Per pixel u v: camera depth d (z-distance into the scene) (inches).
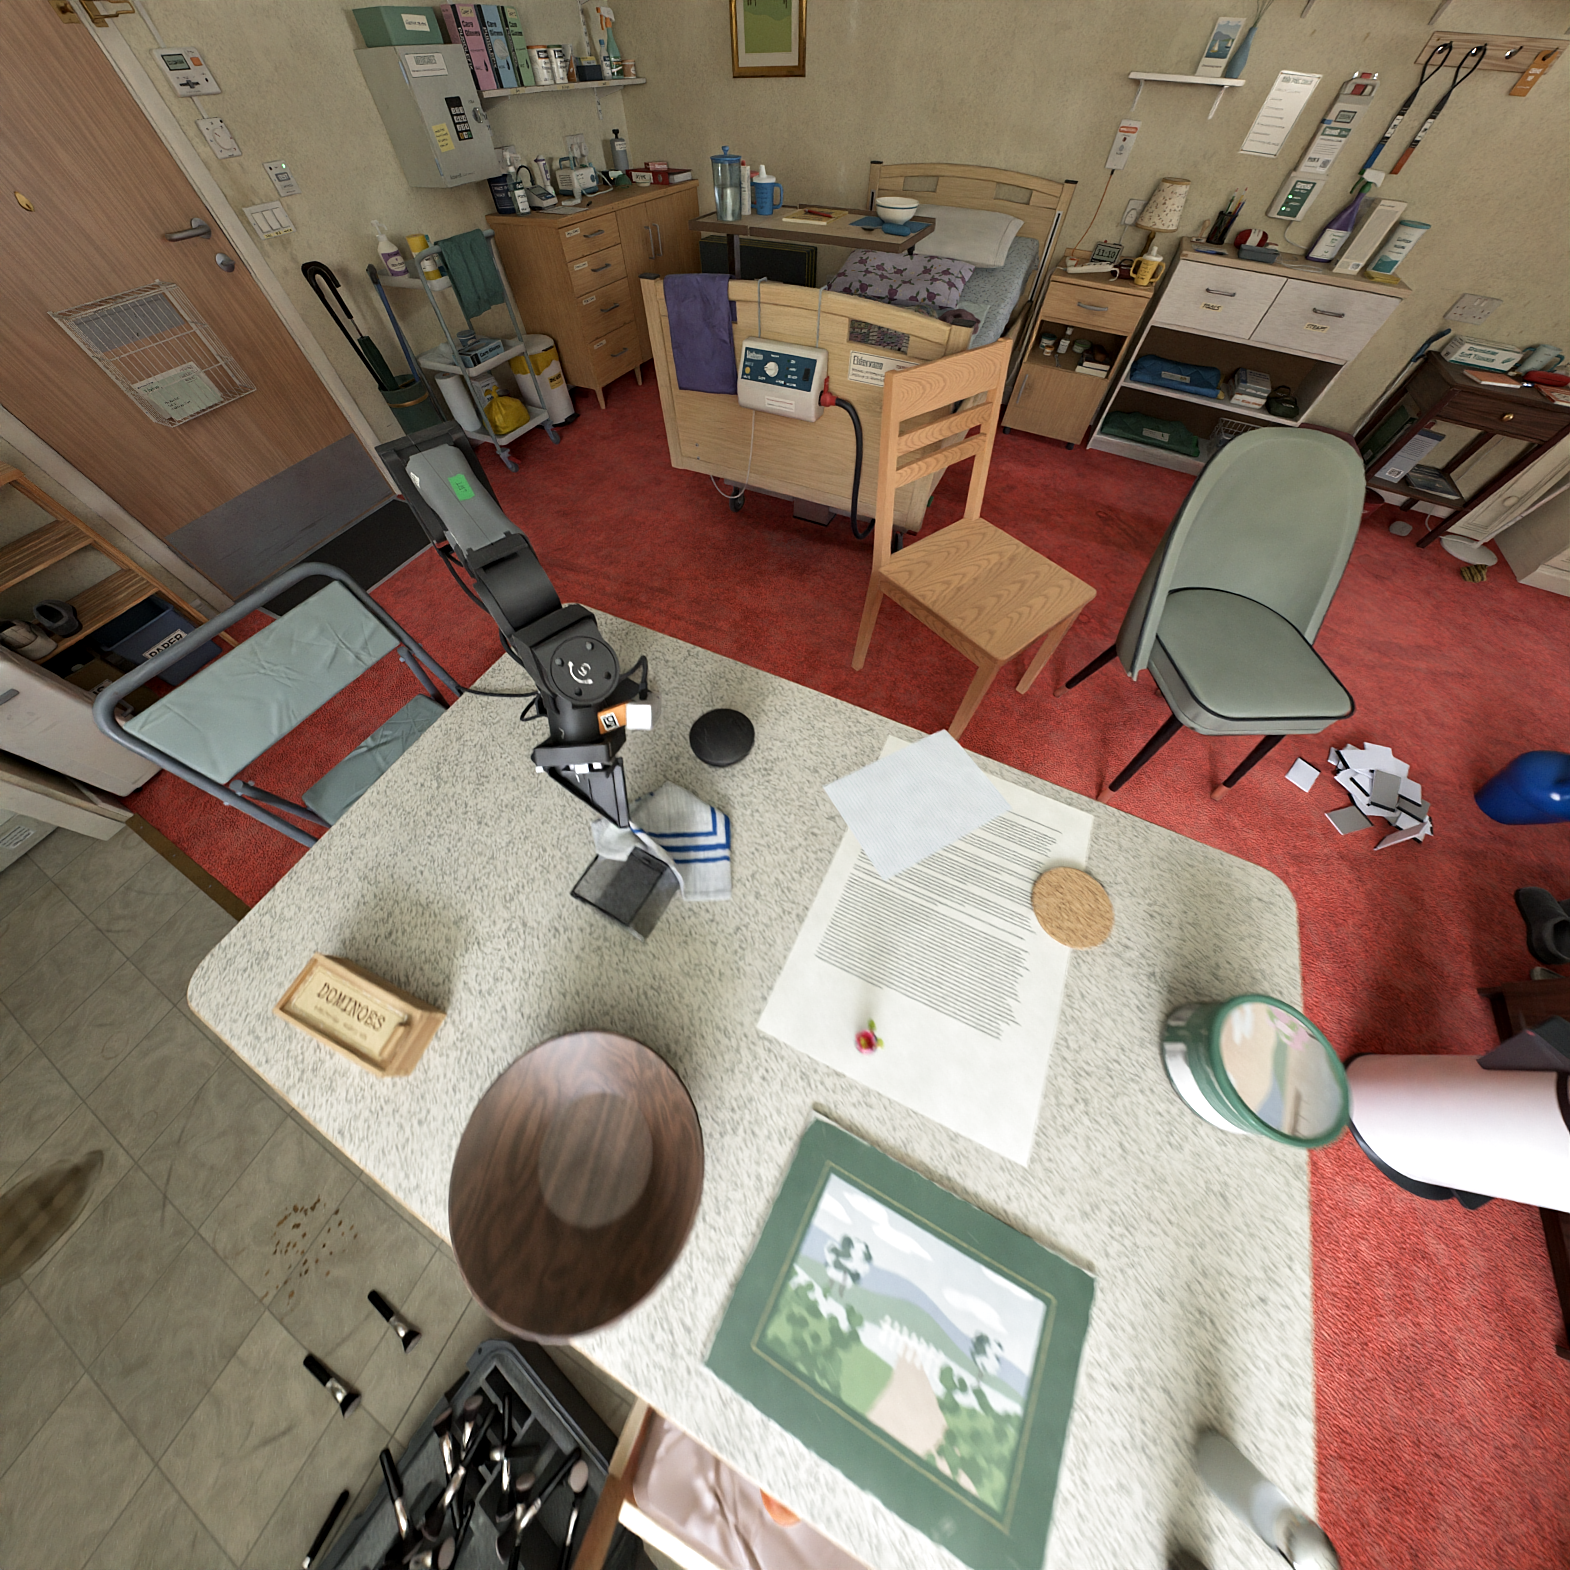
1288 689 42.33
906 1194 16.49
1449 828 54.99
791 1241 15.81
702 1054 19.04
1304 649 45.17
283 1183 37.85
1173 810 56.55
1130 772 52.05
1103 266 78.42
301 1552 27.57
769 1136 17.58
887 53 78.99
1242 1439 13.16
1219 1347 14.26
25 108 44.25
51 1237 35.33
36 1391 30.83
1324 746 61.43
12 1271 34.14
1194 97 69.04
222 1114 40.27
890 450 43.09
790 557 81.01
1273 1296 14.85
